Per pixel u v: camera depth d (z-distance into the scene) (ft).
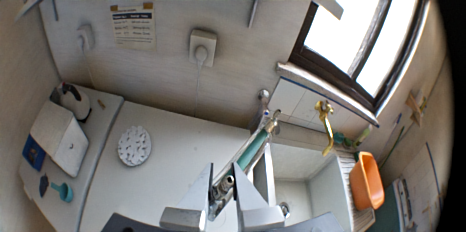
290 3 1.112
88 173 1.143
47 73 1.444
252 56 1.563
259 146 0.466
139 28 1.403
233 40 1.467
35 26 0.790
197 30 1.409
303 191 2.553
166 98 2.103
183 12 1.303
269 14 1.231
